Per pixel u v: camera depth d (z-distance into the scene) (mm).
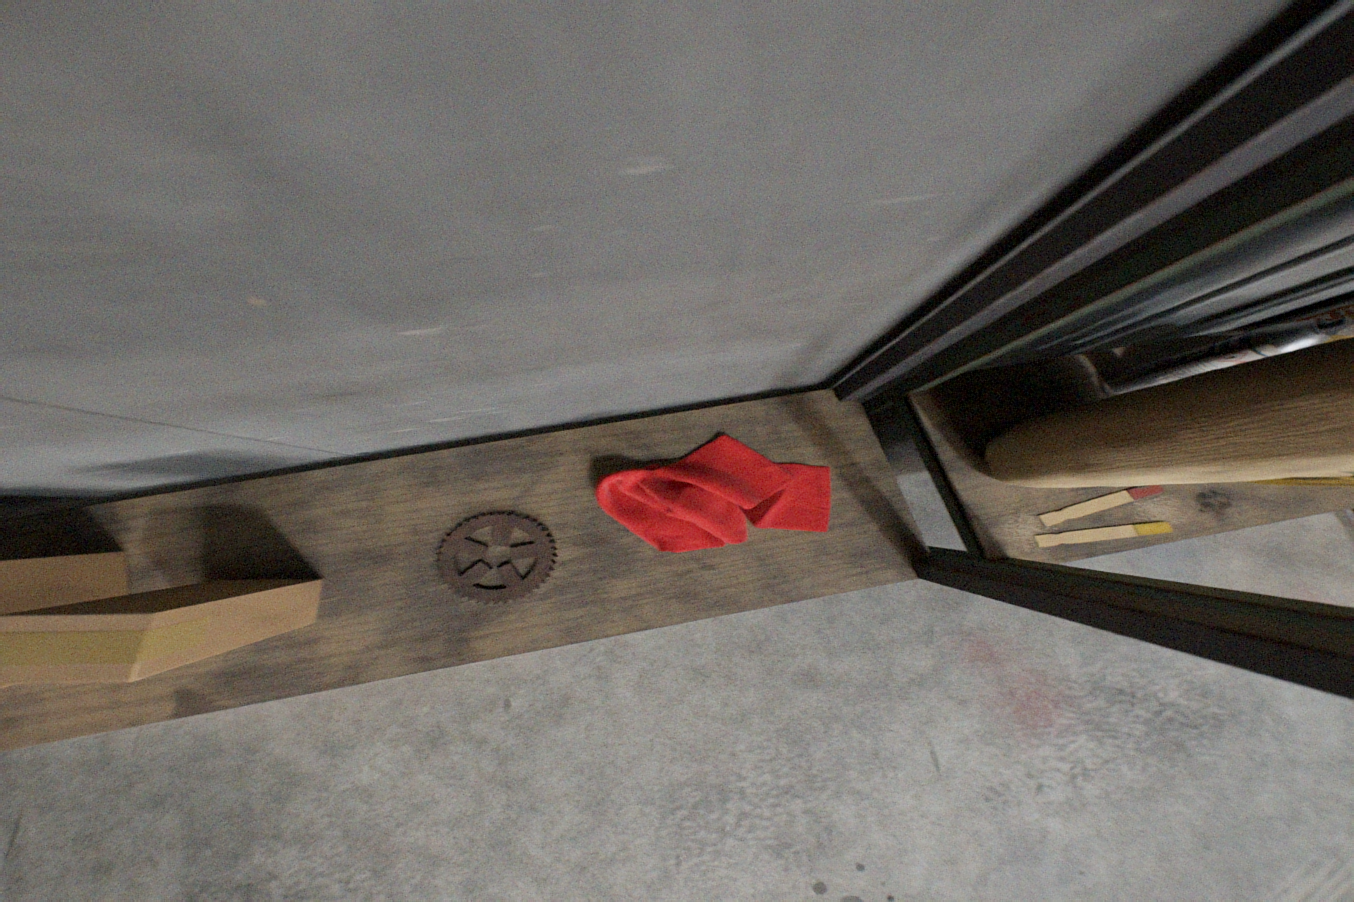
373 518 528
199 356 261
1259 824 660
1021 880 637
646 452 556
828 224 237
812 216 227
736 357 436
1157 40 158
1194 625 239
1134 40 157
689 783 667
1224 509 523
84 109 122
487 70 130
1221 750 689
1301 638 205
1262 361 317
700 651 723
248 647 484
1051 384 570
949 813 660
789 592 508
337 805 654
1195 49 165
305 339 263
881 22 135
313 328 252
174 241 173
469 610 498
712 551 521
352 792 659
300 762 670
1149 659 727
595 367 396
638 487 518
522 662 715
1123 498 523
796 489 540
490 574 510
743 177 191
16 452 362
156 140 133
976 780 673
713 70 141
